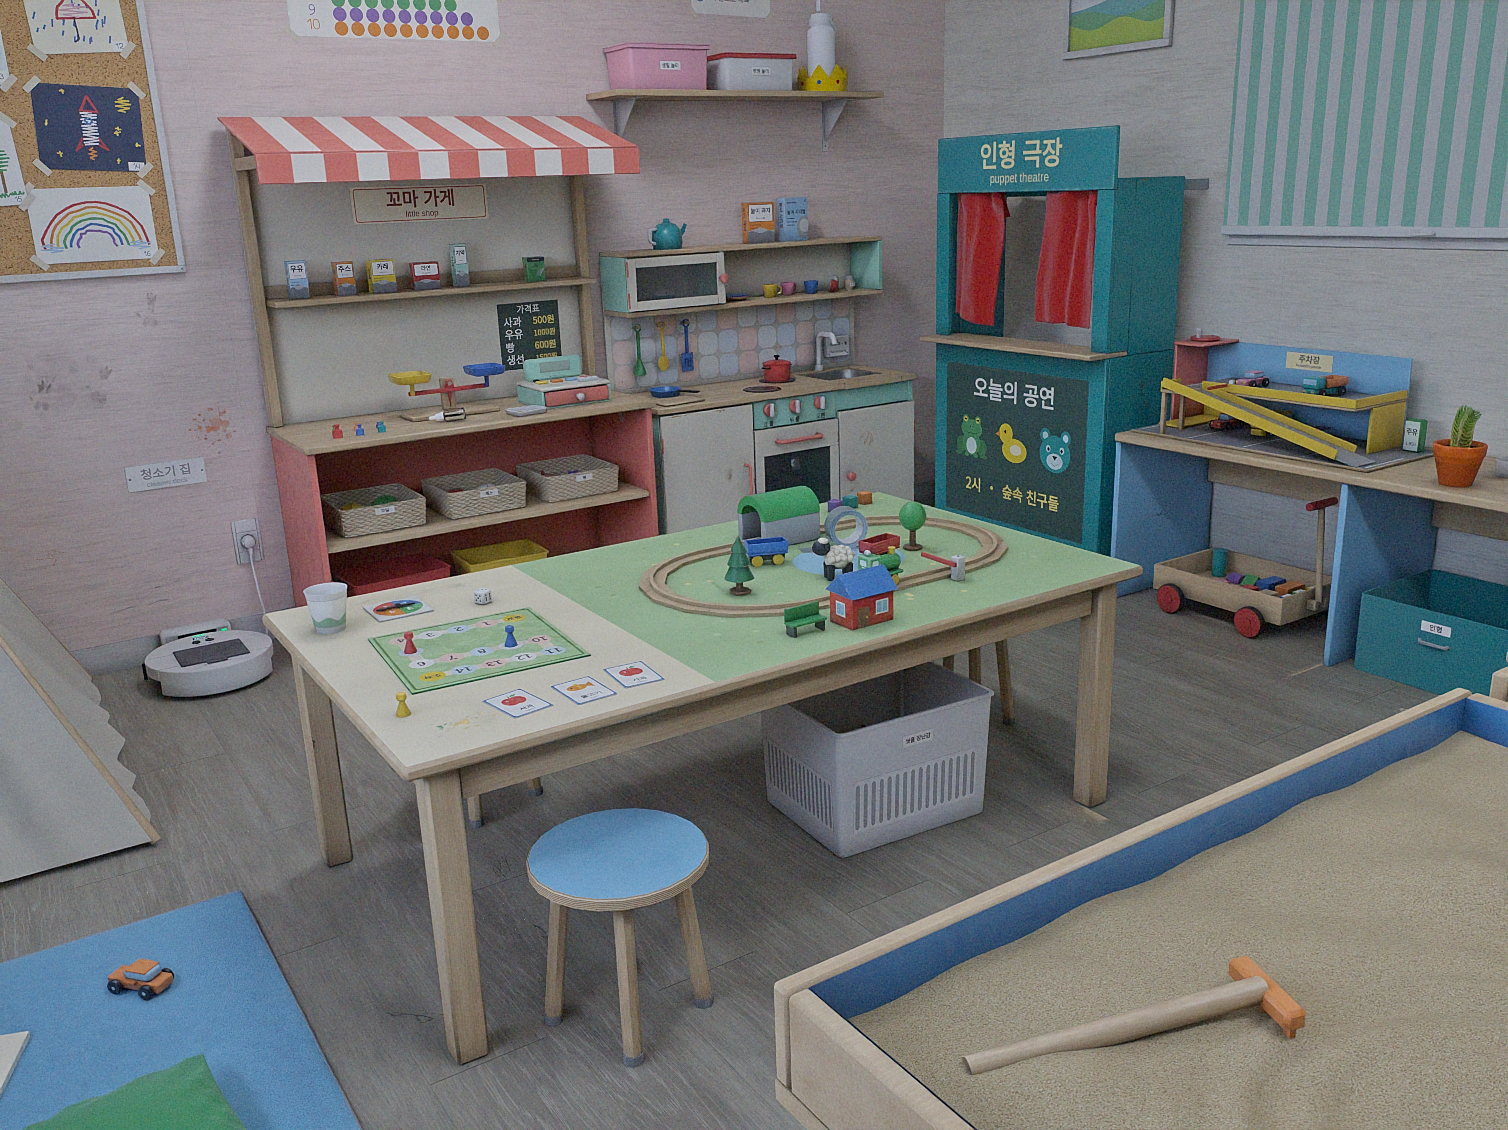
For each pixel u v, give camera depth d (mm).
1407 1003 769
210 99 3270
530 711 1812
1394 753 1070
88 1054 1878
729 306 4048
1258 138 3531
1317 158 3397
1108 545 3826
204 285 3362
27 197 3086
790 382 4213
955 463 4265
